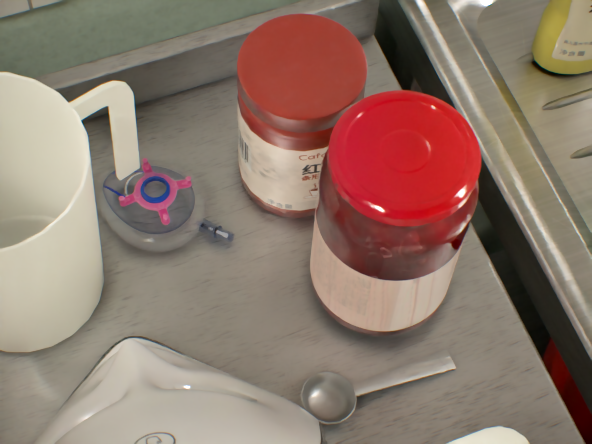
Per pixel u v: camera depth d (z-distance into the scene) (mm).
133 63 845
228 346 801
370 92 901
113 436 617
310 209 837
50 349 795
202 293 818
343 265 726
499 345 808
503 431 704
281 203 829
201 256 831
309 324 810
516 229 861
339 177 670
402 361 800
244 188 858
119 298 814
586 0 842
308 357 799
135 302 813
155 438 607
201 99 892
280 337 805
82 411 683
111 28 901
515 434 703
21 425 770
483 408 787
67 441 633
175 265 827
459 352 805
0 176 792
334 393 786
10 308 719
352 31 910
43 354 793
